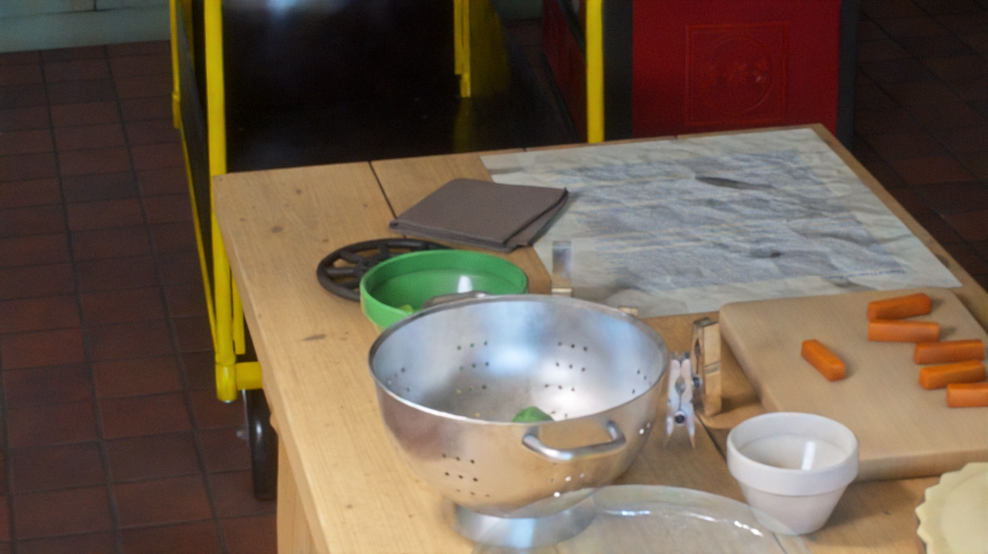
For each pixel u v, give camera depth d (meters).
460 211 2.656
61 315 4.854
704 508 2.081
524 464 1.945
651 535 2.041
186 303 4.900
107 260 5.101
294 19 5.046
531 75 4.421
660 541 2.032
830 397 2.215
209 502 4.158
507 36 4.642
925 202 5.349
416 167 2.810
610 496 2.102
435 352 2.129
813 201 2.704
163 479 4.233
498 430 1.932
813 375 2.256
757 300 2.408
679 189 2.739
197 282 4.994
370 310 2.248
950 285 2.494
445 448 1.956
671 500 2.095
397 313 2.222
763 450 2.083
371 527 2.058
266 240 2.620
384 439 2.202
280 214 2.686
